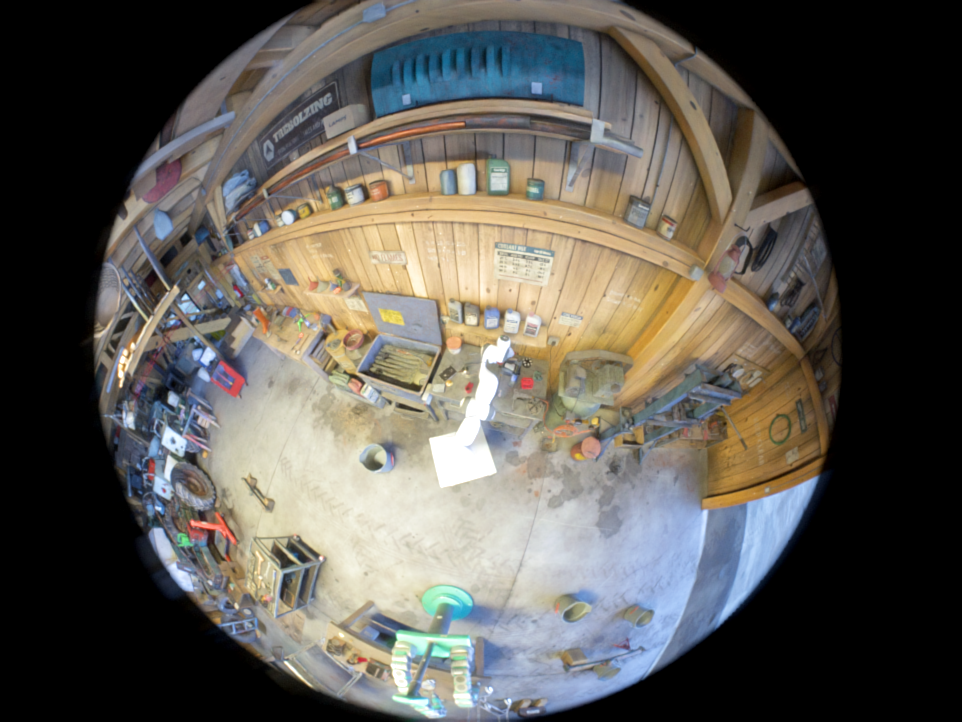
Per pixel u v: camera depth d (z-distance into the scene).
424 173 0.887
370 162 0.850
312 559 1.131
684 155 0.327
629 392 1.909
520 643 0.619
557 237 1.000
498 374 1.813
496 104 0.445
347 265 1.625
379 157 0.825
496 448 2.223
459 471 1.471
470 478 1.434
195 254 1.968
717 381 0.788
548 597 1.049
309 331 2.301
